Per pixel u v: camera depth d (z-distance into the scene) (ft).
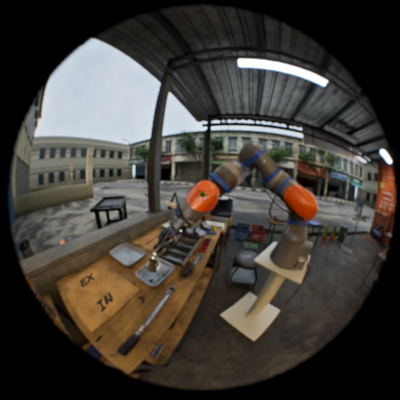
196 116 8.916
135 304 0.930
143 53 1.942
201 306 2.912
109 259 1.619
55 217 6.074
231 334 1.736
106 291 0.933
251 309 2.265
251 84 4.235
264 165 1.809
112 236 2.002
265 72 2.927
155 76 3.793
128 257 1.827
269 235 8.132
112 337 0.311
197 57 2.695
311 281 2.930
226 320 2.294
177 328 1.553
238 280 3.871
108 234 1.942
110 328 0.422
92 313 0.470
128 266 1.564
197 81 4.531
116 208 4.970
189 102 6.884
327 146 5.353
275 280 1.851
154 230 3.127
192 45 1.916
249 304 2.812
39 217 4.186
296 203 1.466
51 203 8.122
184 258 2.073
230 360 0.766
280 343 0.859
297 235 1.591
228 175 1.739
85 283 0.854
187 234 2.893
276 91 4.065
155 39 1.238
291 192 1.553
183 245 2.522
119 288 1.085
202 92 5.625
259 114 7.183
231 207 7.180
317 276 3.033
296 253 1.546
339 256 3.467
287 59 1.480
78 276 0.886
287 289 3.068
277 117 6.824
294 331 1.062
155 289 1.274
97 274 1.151
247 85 4.340
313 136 5.622
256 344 1.162
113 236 2.028
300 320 1.377
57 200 9.392
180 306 1.057
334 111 2.731
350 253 2.943
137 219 2.960
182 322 1.753
